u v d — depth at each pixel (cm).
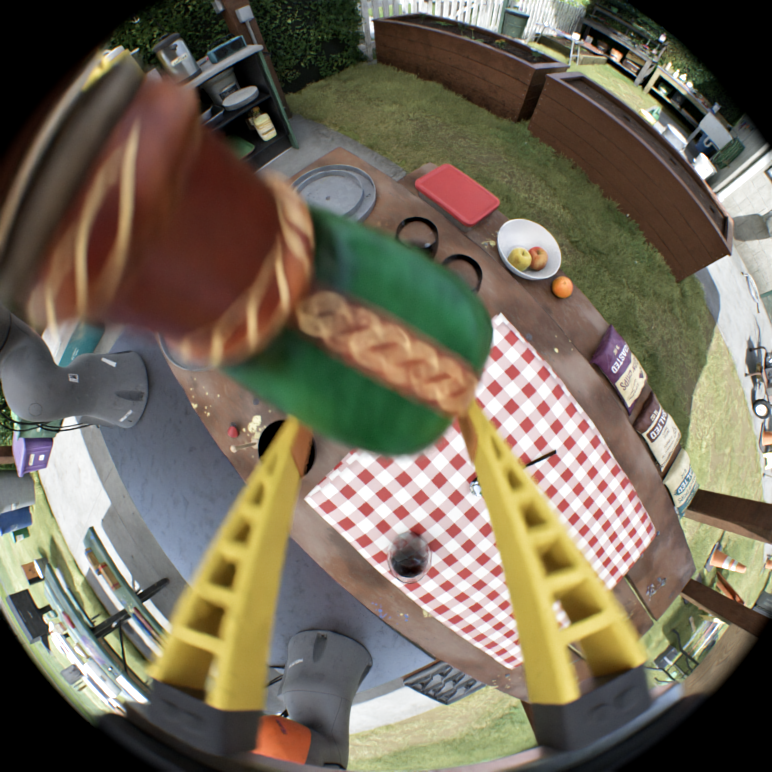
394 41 121.8
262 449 48.5
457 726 103.8
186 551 58.7
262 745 16.0
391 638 54.3
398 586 50.1
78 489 134.6
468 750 92.9
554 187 137.5
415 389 6.6
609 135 93.3
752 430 108.5
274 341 5.4
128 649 113.8
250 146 131.7
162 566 126.2
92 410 47.1
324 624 55.4
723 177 89.9
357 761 97.5
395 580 50.2
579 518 49.3
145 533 128.8
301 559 57.6
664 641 93.1
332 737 25.4
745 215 86.9
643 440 78.9
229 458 54.4
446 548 50.5
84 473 135.4
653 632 98.1
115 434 63.1
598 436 50.8
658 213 106.0
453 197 83.3
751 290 117.6
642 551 46.5
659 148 83.7
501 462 7.2
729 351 120.2
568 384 52.5
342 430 6.9
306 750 17.8
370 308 6.0
